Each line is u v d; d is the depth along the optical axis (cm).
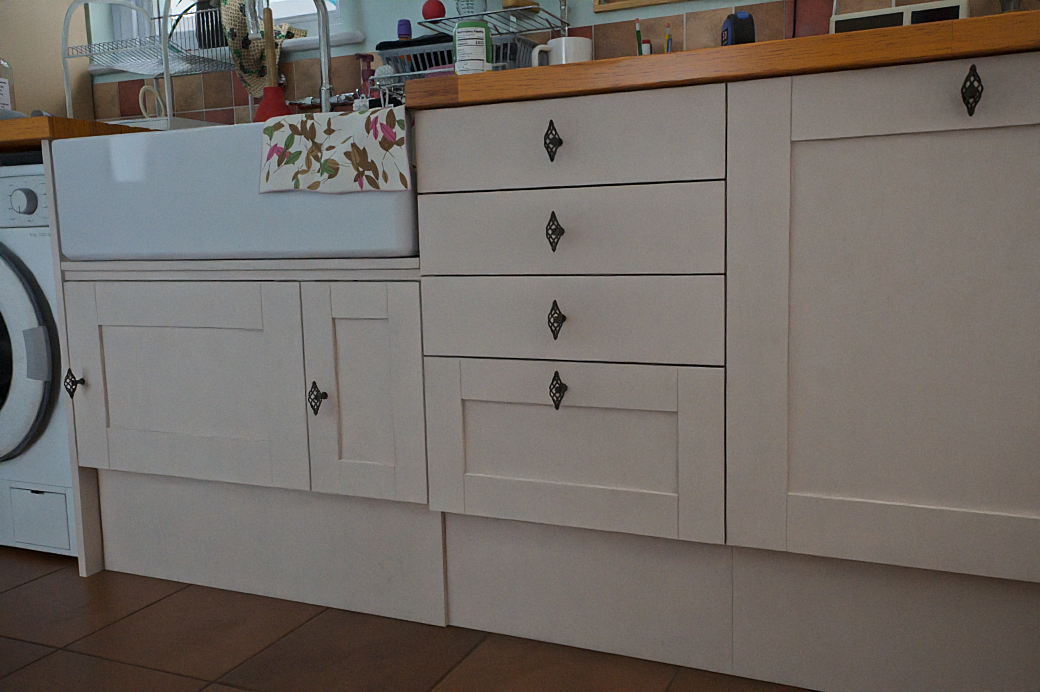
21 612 172.3
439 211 145.3
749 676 139.3
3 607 175.0
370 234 149.1
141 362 176.8
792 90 121.5
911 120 116.1
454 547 158.1
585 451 140.9
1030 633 122.7
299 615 166.6
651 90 129.1
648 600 144.5
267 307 161.8
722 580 139.1
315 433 160.8
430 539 158.8
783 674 137.1
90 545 189.9
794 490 128.5
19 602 177.1
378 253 149.6
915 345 119.8
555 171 136.5
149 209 167.9
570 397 140.0
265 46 216.3
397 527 161.3
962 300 117.0
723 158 126.2
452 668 145.0
